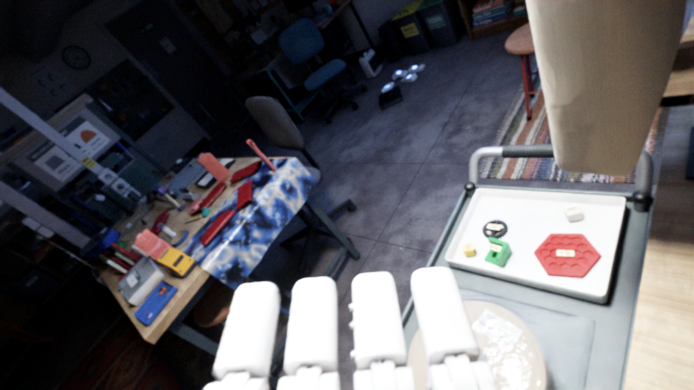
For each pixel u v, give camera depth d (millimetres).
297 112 3902
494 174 1865
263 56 3756
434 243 1761
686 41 1318
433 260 729
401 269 1756
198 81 5578
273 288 114
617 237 553
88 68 4490
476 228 741
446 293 104
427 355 95
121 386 2297
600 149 368
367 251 1973
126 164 2513
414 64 3459
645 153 579
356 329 99
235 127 5391
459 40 3296
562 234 625
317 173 1943
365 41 4213
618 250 567
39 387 2886
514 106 2184
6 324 3209
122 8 4695
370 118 3135
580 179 1571
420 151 2378
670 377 340
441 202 1936
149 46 5057
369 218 2167
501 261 637
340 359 1581
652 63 316
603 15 276
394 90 3158
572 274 569
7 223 3620
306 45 3457
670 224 434
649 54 308
